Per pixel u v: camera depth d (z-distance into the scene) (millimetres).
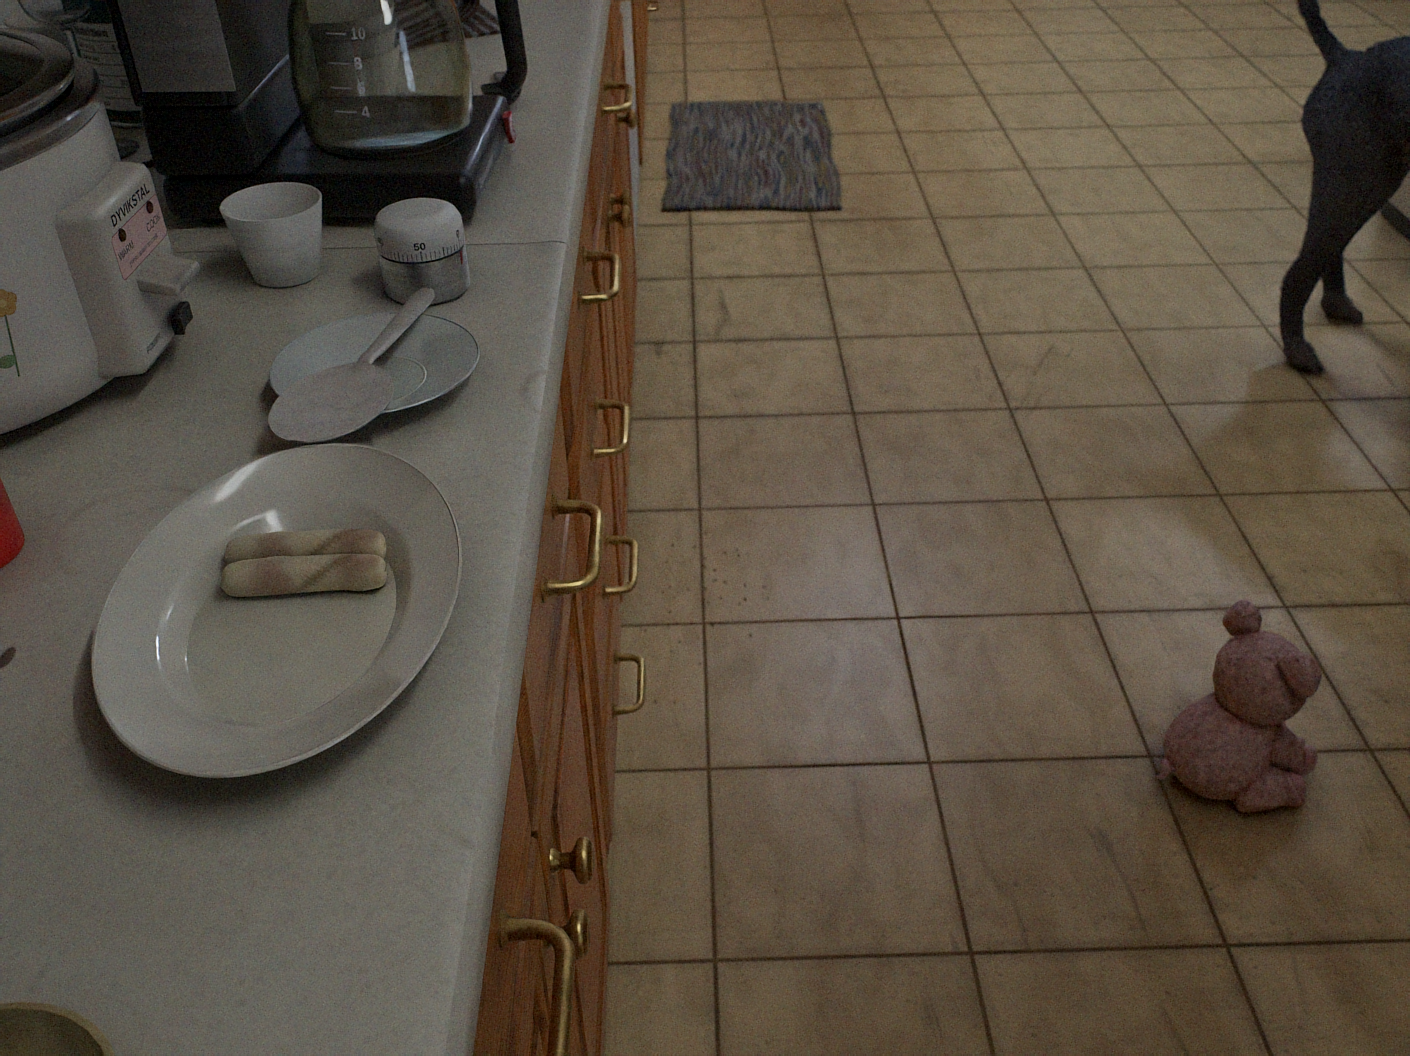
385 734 586
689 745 1823
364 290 948
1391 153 2532
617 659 1633
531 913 786
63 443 789
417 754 576
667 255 3115
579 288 1255
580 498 1207
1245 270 2988
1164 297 2888
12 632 648
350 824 545
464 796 554
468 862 528
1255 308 2838
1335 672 1915
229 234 1034
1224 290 2909
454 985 483
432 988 480
